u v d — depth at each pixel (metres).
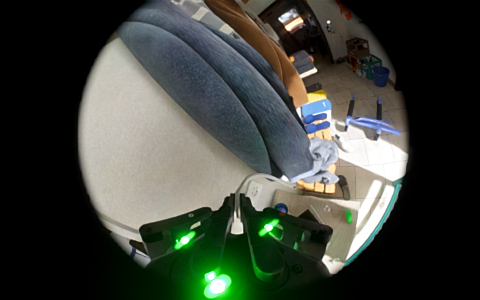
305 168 0.198
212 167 0.217
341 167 0.667
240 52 0.123
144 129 0.125
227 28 0.151
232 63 0.090
